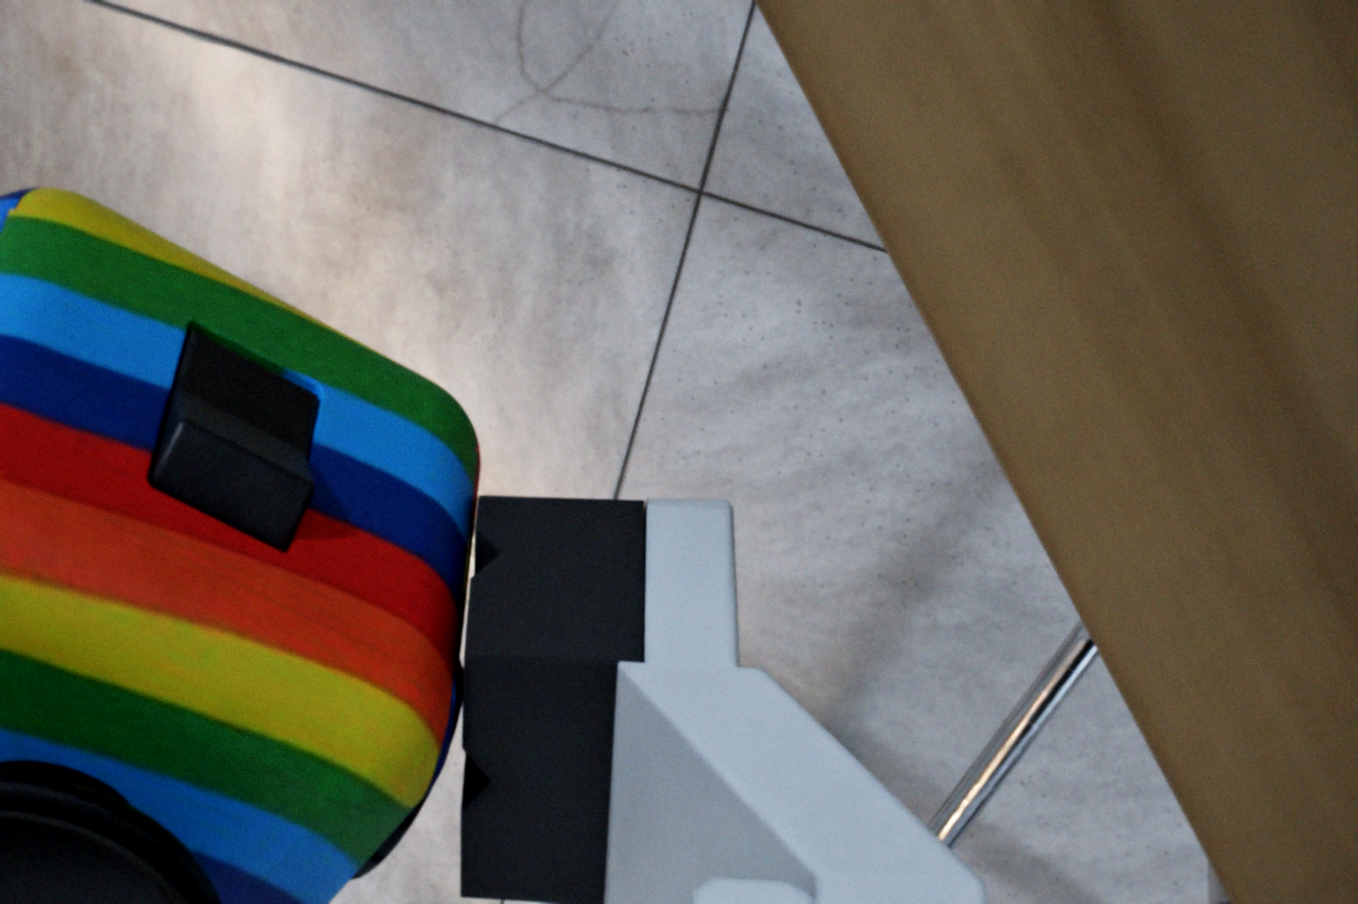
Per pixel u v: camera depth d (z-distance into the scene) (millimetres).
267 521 134
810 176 977
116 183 1032
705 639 137
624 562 143
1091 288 196
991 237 196
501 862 144
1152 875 1055
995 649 1033
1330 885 210
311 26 993
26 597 124
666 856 136
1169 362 197
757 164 980
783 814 125
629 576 142
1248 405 197
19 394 130
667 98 977
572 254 1006
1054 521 203
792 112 970
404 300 1027
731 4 959
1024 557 1016
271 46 999
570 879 145
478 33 982
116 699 127
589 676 136
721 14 961
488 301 1020
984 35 190
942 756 1054
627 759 137
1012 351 199
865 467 1015
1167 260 194
